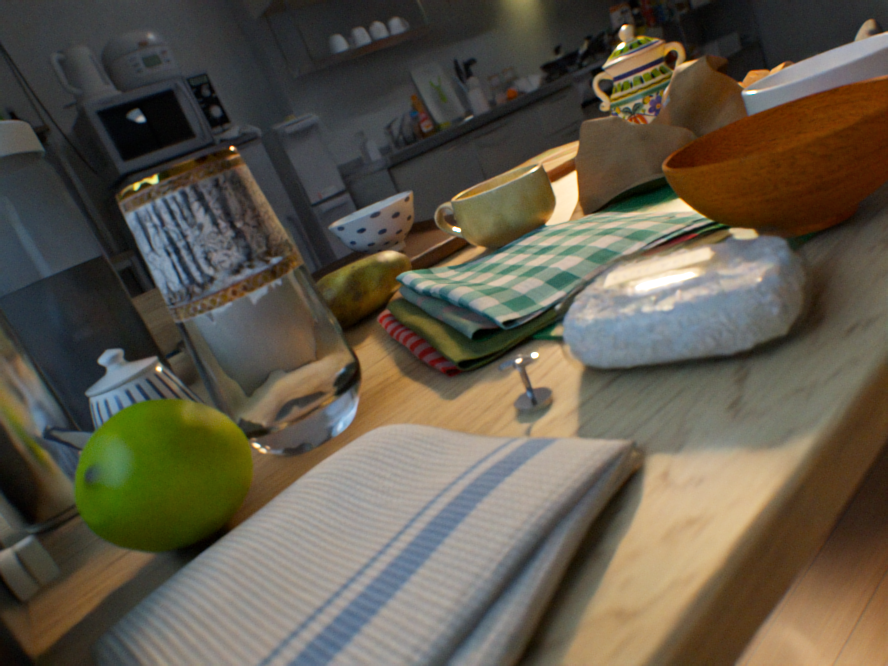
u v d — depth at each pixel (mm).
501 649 152
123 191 290
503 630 157
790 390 215
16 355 378
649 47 809
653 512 187
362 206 2876
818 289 273
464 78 3459
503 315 354
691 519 178
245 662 179
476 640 157
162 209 287
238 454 278
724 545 165
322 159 2726
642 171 567
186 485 255
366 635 170
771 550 168
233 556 231
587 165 599
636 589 163
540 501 192
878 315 235
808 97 367
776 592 170
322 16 2983
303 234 2380
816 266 294
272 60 2846
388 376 393
